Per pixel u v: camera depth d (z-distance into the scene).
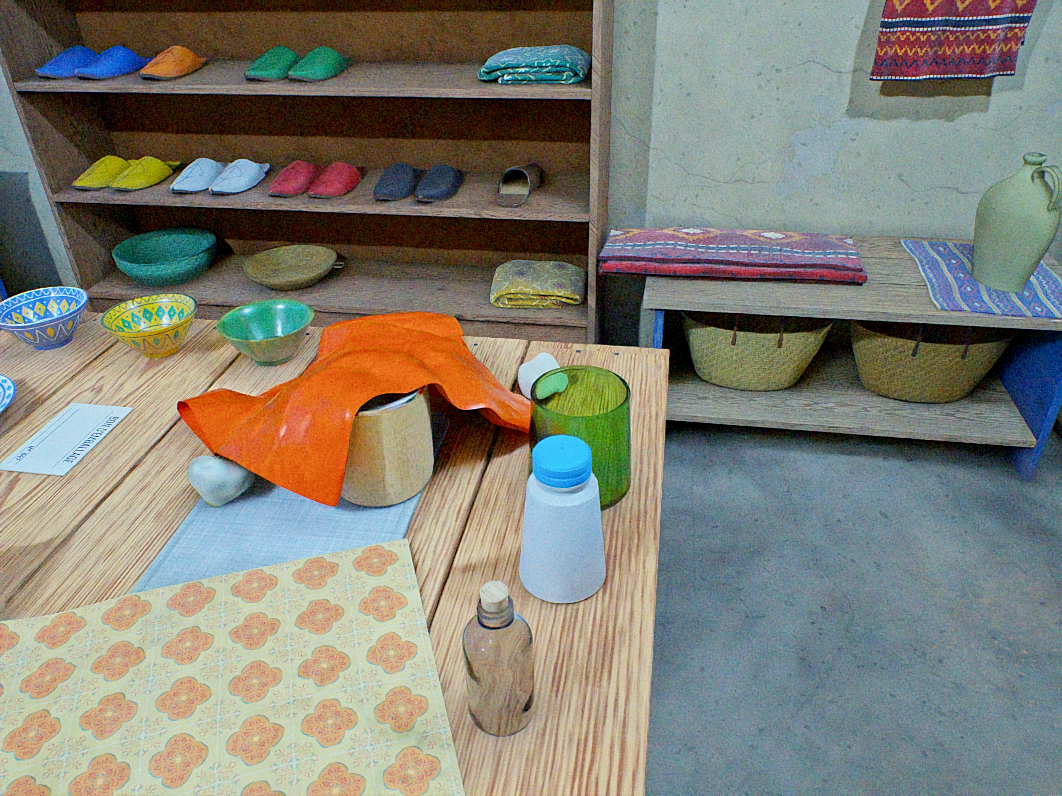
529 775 0.454
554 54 1.852
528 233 2.302
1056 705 1.445
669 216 2.215
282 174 2.108
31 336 0.853
